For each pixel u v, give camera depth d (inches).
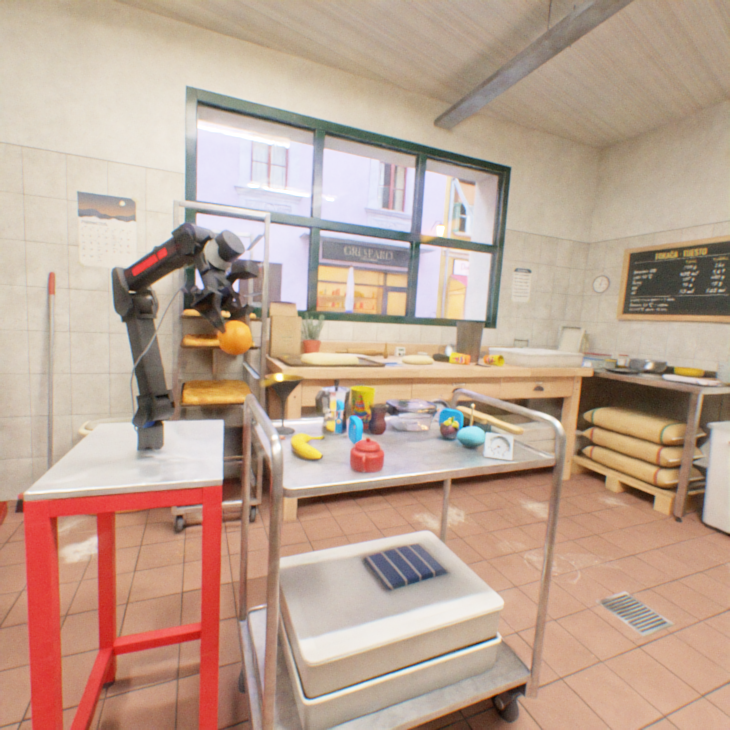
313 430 47.21
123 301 36.67
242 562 48.87
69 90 85.47
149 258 35.77
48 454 87.52
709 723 47.44
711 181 113.56
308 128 106.52
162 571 69.19
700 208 115.97
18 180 84.09
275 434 31.18
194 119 95.01
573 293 148.80
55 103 84.84
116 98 88.76
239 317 34.21
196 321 100.61
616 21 84.49
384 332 121.00
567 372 112.46
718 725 47.25
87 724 38.74
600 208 144.78
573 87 108.52
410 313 123.87
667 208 124.12
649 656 56.77
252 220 104.16
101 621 46.59
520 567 75.91
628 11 81.67
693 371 110.29
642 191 131.16
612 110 118.84
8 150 82.90
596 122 126.25
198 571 69.66
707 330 114.05
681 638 60.44
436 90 113.49
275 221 105.19
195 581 67.08
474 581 47.06
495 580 71.66
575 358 115.39
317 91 104.96
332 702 36.65
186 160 95.42
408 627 39.50
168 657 52.33
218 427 46.41
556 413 153.09
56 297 89.03
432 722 45.75
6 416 88.22
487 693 41.21
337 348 114.60
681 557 82.31
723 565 80.29
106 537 45.67
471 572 48.72
